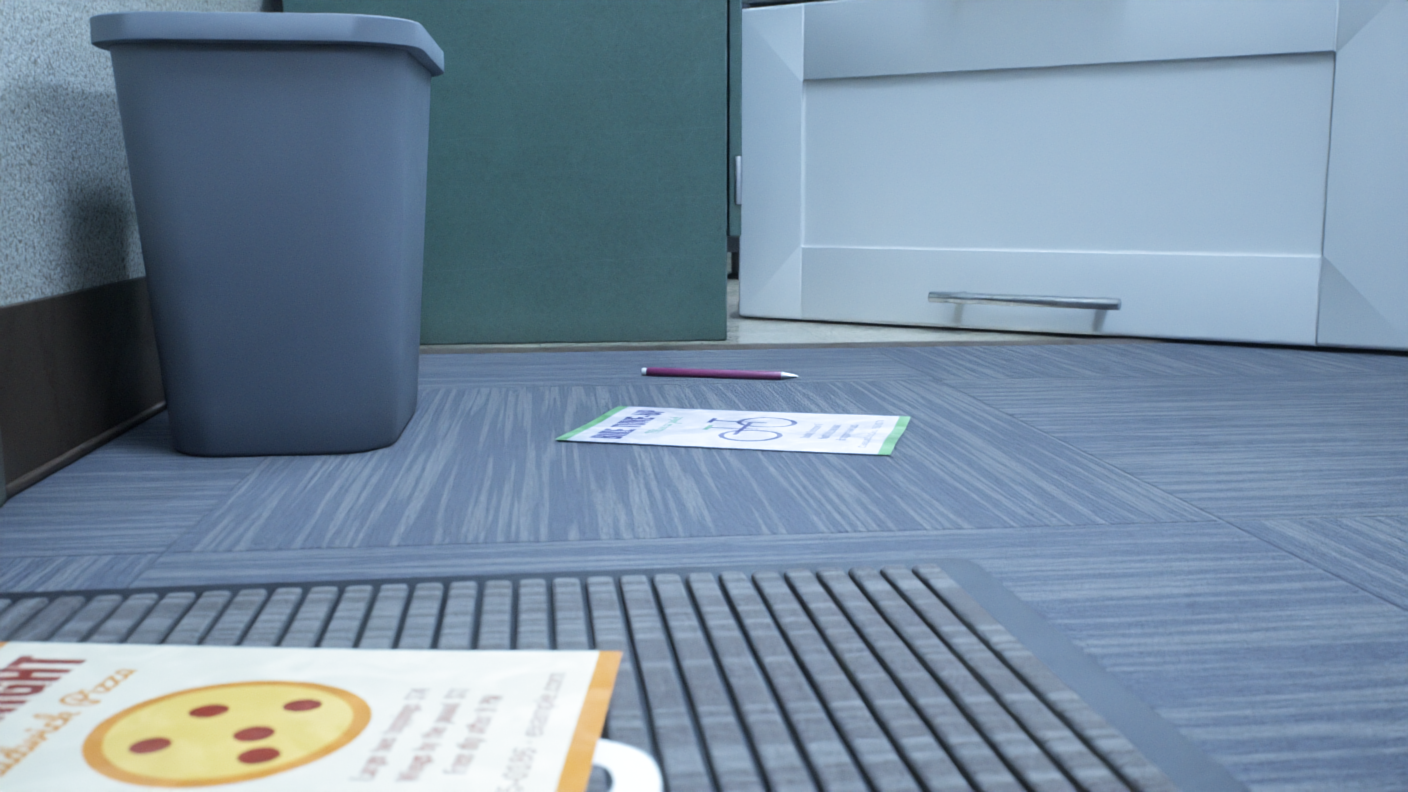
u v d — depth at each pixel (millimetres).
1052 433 896
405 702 403
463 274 1405
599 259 1418
